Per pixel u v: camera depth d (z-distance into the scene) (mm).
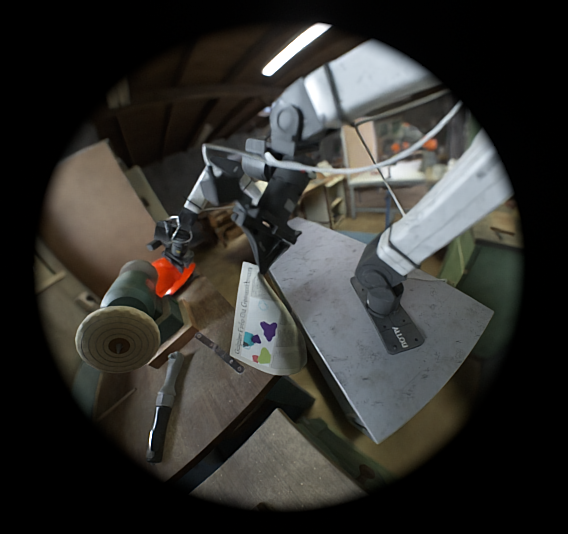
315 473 131
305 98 112
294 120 128
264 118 3887
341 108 105
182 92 1200
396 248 160
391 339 212
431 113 3130
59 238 458
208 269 2966
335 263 432
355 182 2133
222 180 117
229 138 4540
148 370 343
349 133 1923
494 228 329
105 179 564
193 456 163
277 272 496
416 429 471
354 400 173
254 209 178
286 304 1200
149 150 2704
